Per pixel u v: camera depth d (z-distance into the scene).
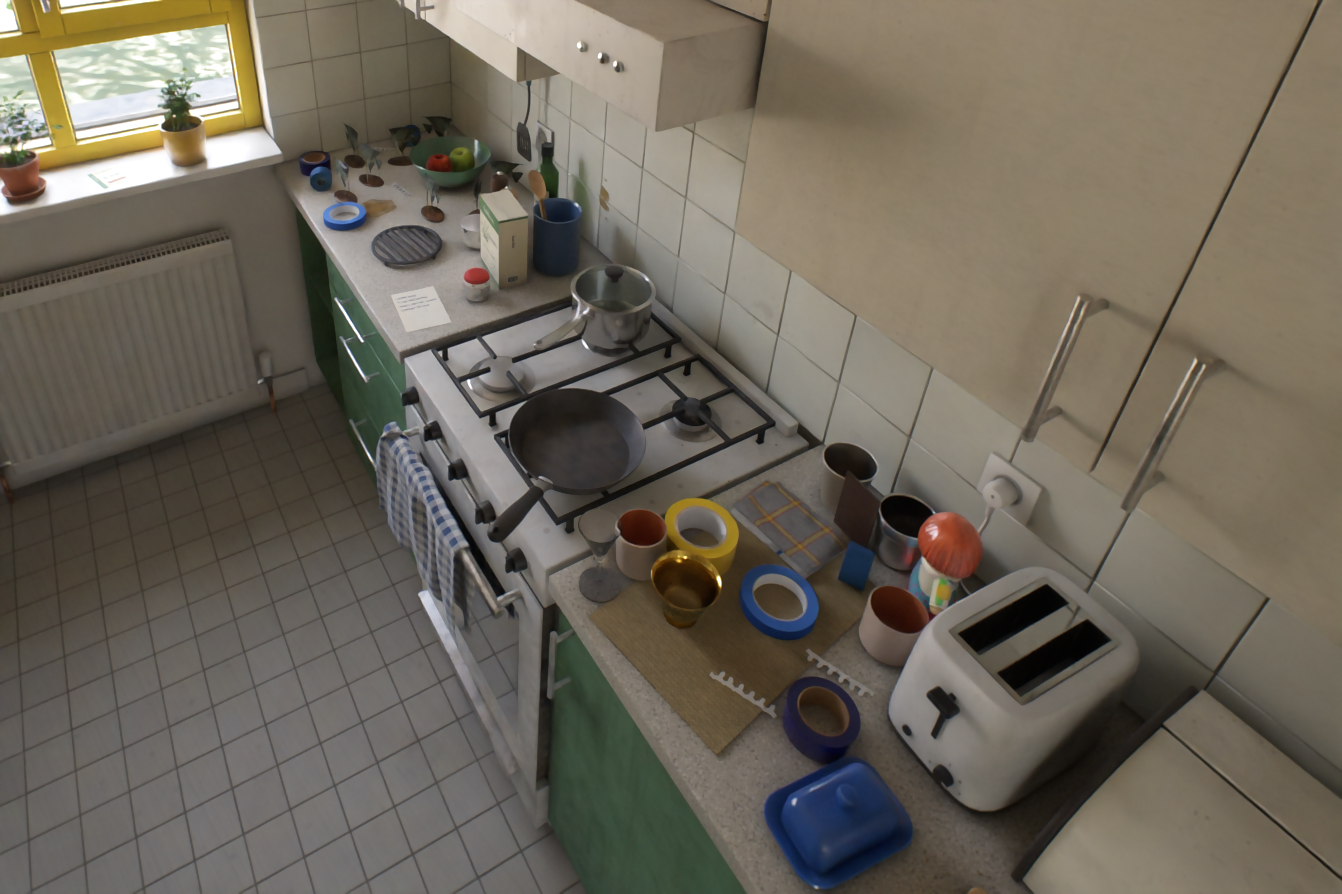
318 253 2.787
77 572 2.414
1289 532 0.682
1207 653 1.070
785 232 1.111
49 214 2.358
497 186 2.171
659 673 1.225
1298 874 0.864
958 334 0.913
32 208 2.208
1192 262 0.701
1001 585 1.135
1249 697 1.037
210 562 2.439
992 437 1.274
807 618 1.275
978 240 0.866
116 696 2.110
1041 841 0.977
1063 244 0.789
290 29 2.439
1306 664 0.974
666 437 1.635
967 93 0.838
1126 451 0.783
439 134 2.655
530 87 2.296
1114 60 0.714
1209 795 0.927
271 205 2.668
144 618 2.291
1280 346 0.658
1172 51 0.675
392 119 2.726
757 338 1.703
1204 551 0.743
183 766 1.970
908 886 1.006
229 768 1.965
